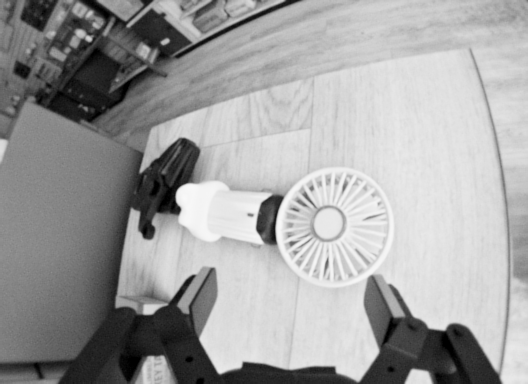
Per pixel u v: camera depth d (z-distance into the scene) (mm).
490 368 56
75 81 2646
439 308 165
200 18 2078
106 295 485
